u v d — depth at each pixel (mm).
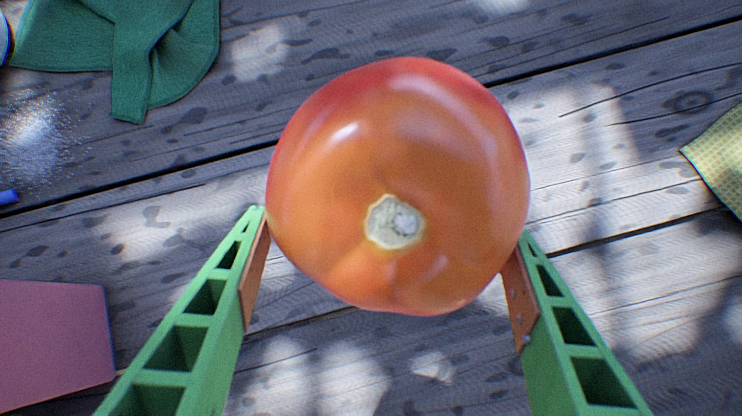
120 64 422
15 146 423
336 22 431
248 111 419
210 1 436
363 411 367
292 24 433
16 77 436
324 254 124
